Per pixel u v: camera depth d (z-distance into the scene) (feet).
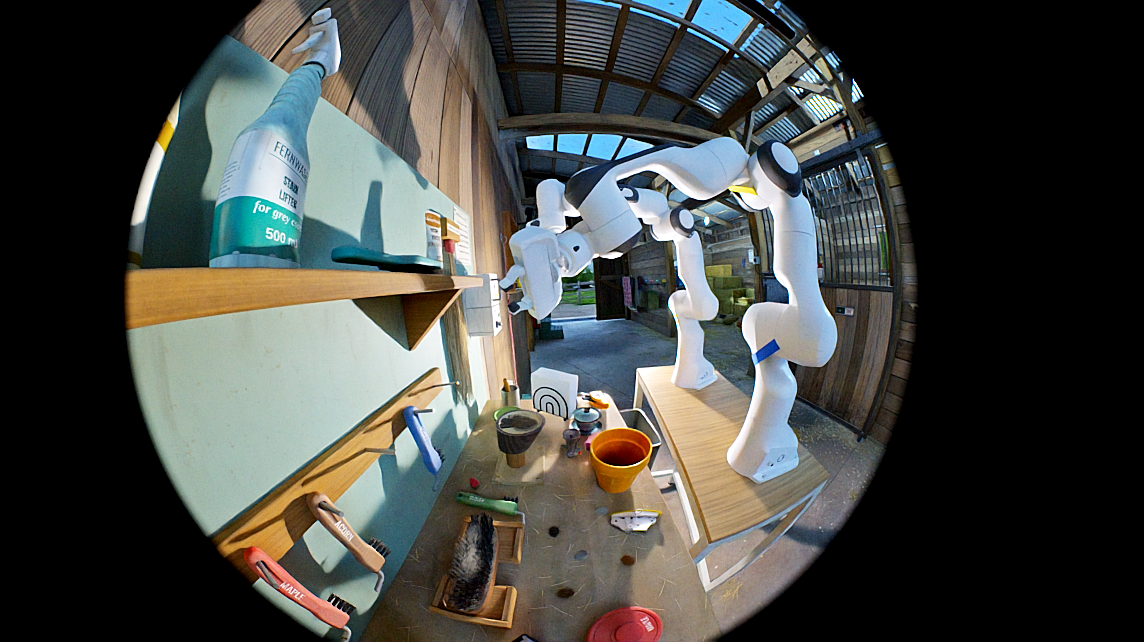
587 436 1.975
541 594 0.430
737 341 9.650
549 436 2.066
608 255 1.405
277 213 0.268
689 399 1.991
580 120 5.569
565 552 0.729
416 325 1.318
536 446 1.850
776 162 0.535
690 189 1.047
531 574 0.582
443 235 1.852
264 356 0.389
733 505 0.537
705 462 1.040
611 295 21.918
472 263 3.078
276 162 0.222
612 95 7.172
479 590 0.383
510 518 1.059
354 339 0.873
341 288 0.376
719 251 18.236
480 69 3.556
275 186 0.241
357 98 0.728
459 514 1.075
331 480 0.457
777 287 4.566
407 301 1.313
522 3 2.910
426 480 1.167
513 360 5.592
